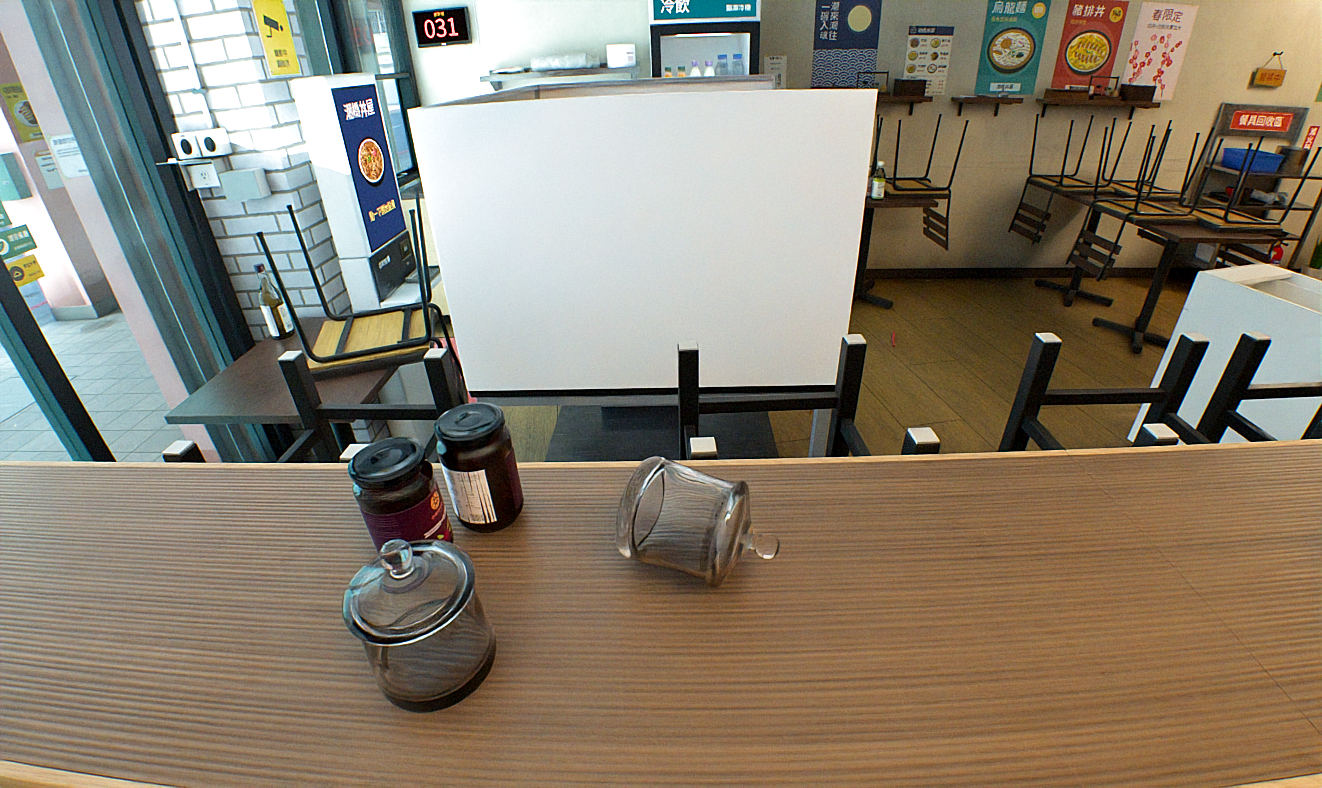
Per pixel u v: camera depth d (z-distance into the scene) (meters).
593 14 3.474
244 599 0.517
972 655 0.442
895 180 3.348
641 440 2.238
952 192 3.959
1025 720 0.391
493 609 0.506
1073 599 0.479
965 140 3.777
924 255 4.200
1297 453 0.627
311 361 1.693
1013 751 0.373
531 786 0.373
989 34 3.437
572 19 3.490
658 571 0.538
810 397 1.000
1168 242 3.003
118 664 0.452
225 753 0.389
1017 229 3.848
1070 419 2.610
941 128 3.746
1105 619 0.458
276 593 0.524
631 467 0.677
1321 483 0.578
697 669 0.448
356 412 1.032
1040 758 0.367
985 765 0.367
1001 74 3.552
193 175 1.840
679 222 1.260
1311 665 0.398
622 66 3.440
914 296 3.990
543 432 2.716
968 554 0.534
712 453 0.700
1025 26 3.400
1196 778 0.341
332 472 0.687
